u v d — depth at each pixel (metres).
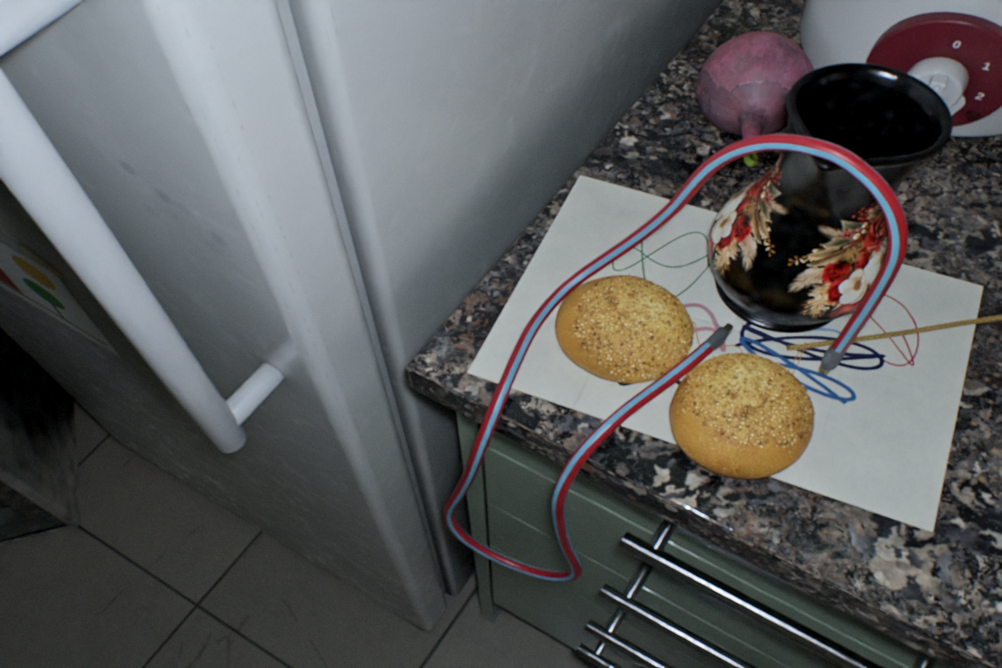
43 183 0.312
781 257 0.444
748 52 0.538
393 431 0.659
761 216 0.446
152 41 0.296
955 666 0.419
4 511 1.275
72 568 1.318
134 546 1.335
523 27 0.497
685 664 0.853
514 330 0.507
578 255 0.537
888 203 0.372
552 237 0.545
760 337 0.500
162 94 0.323
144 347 0.416
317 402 0.552
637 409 0.457
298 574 1.304
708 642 0.629
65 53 0.340
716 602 0.655
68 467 1.329
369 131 0.414
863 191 0.400
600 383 0.485
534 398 0.482
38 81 0.377
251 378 0.535
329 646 1.244
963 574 0.421
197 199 0.387
